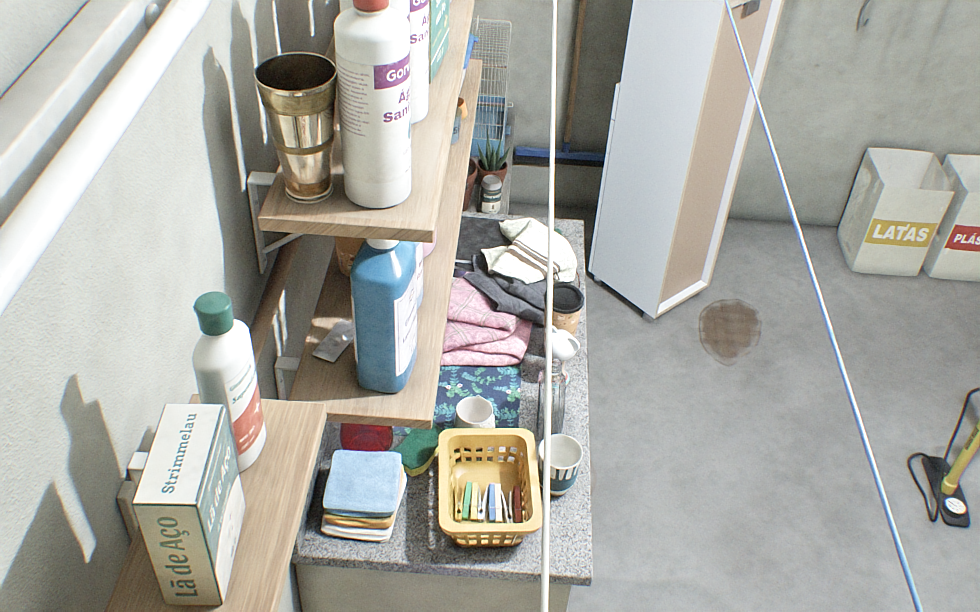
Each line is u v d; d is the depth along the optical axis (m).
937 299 3.574
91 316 0.766
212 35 1.013
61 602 0.751
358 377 1.338
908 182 3.704
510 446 1.738
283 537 0.793
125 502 0.847
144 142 0.849
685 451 2.945
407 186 1.121
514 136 3.698
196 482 0.671
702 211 3.205
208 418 0.717
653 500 2.796
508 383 1.934
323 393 1.336
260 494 0.825
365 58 0.985
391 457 1.698
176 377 0.981
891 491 2.869
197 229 1.012
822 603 2.566
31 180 0.588
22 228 0.524
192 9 0.752
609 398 3.098
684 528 2.727
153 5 0.747
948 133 3.588
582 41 3.422
